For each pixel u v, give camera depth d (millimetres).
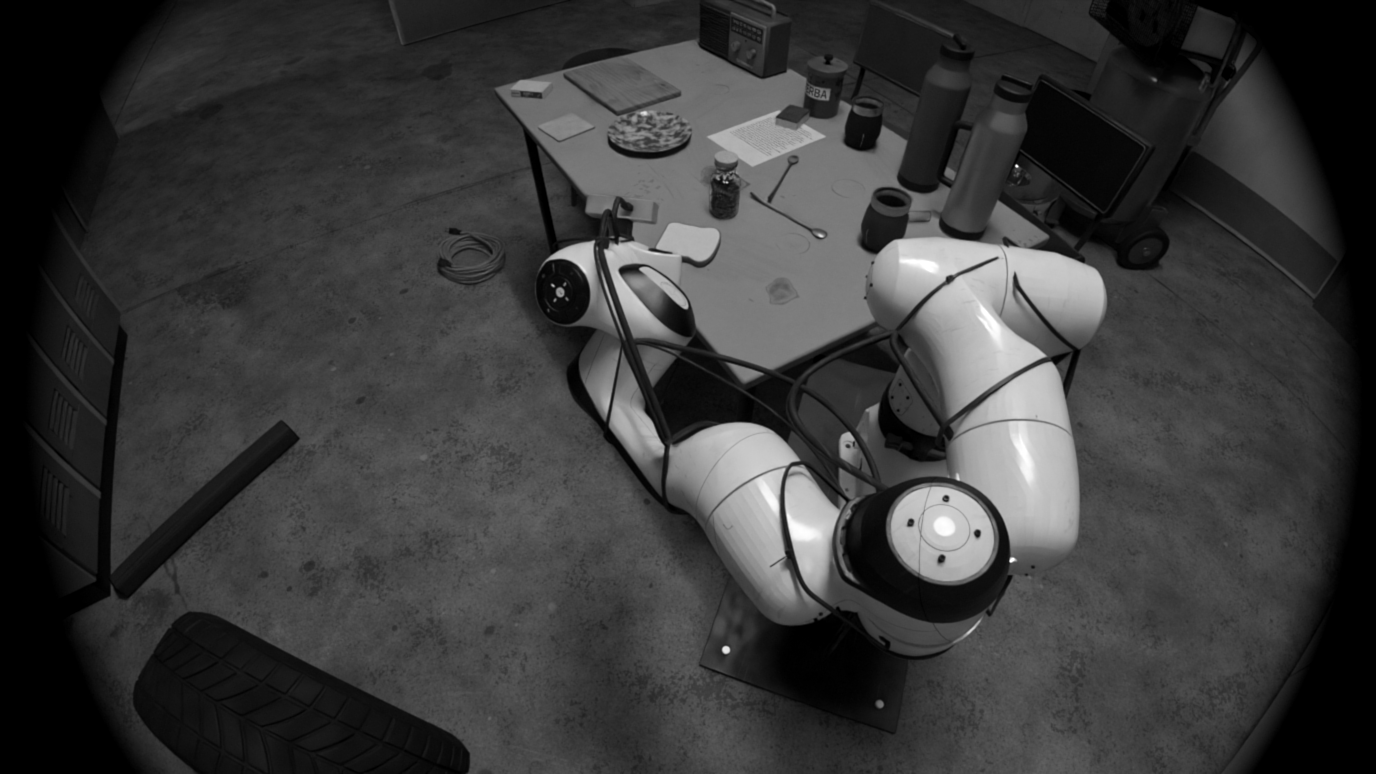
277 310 2085
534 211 2443
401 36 3591
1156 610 1407
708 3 1598
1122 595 1436
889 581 389
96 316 1744
